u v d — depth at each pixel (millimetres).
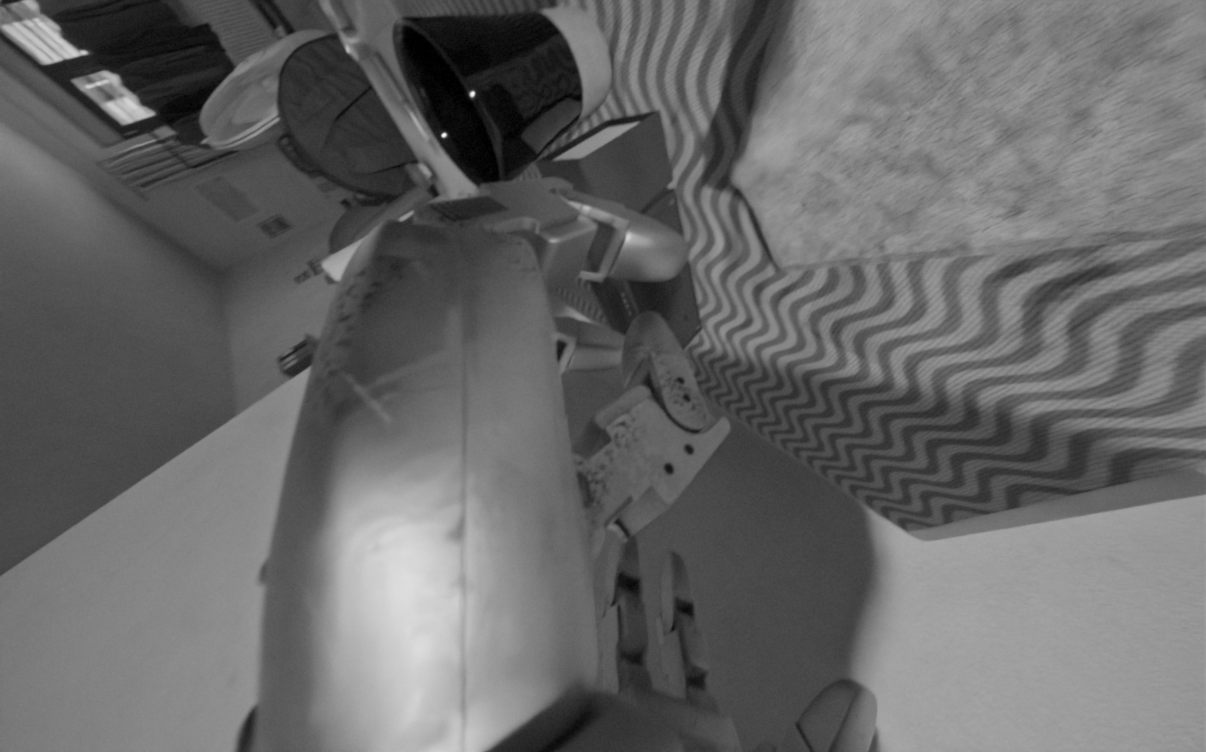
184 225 4048
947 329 159
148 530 472
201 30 2566
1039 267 122
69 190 3045
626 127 201
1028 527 311
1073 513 175
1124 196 97
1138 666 248
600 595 239
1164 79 81
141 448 1851
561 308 618
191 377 2575
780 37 121
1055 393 144
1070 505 174
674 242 117
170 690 346
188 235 4109
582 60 178
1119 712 237
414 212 65
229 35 3575
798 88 125
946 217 130
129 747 321
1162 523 295
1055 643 263
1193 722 228
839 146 140
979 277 137
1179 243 96
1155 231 97
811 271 191
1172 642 252
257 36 3713
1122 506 156
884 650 278
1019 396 155
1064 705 243
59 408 1658
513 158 167
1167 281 103
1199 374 110
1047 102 96
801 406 281
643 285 230
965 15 94
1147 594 270
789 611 304
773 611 306
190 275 3727
